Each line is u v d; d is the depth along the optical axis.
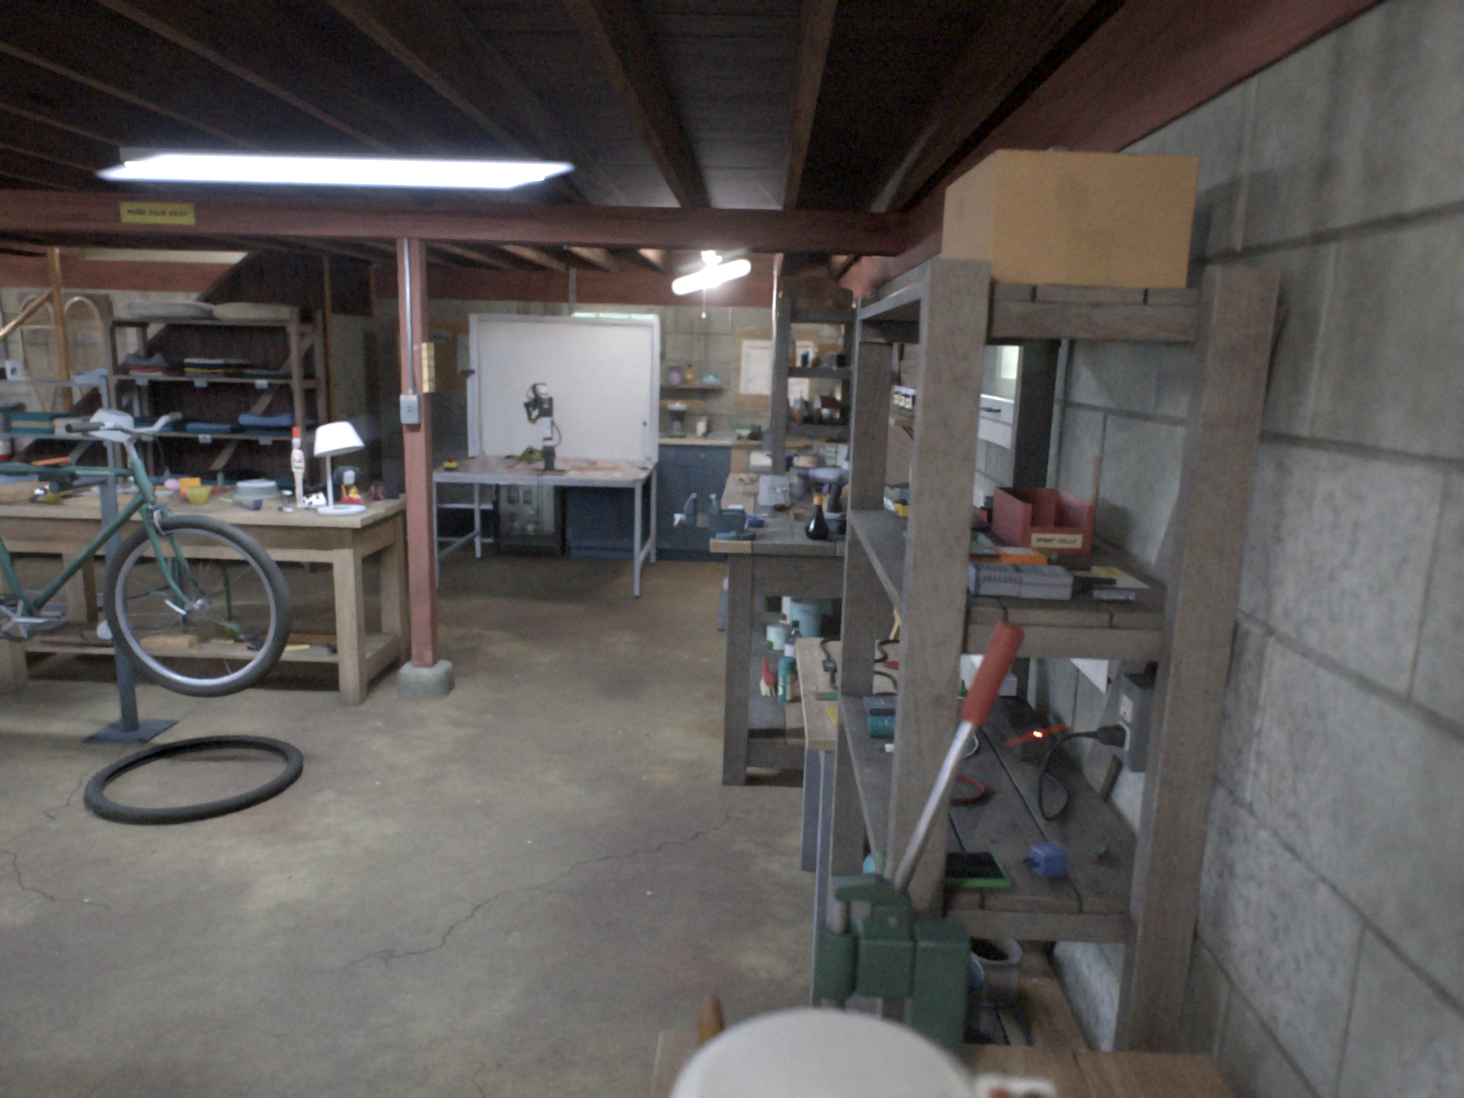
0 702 4.158
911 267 3.778
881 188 4.095
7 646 4.229
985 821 1.407
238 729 3.945
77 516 4.046
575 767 3.679
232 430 6.608
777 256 5.787
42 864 2.902
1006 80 2.024
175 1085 2.062
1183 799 1.138
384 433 7.749
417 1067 2.133
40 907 2.685
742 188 4.612
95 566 6.636
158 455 6.918
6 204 4.015
